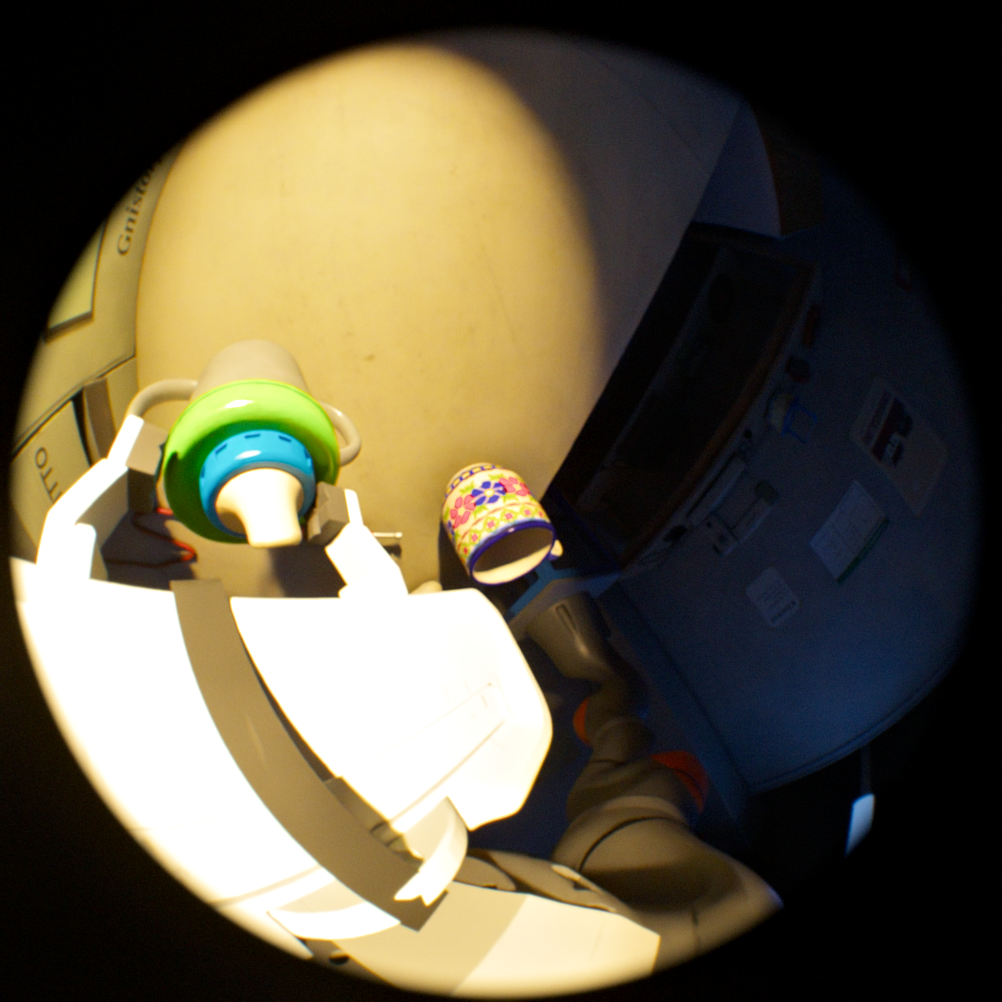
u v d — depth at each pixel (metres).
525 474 0.309
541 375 0.226
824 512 0.691
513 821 0.934
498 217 0.115
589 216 0.125
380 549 0.092
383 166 0.063
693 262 0.914
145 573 0.136
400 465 0.233
